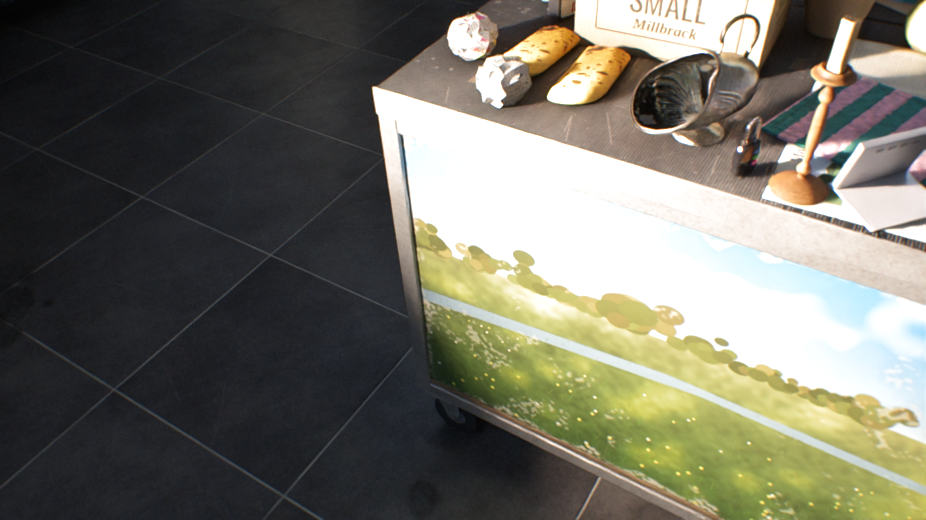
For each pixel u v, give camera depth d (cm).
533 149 90.0
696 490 116.6
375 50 271.0
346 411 156.0
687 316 94.7
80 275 190.5
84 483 146.4
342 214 203.4
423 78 99.8
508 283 110.3
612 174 85.7
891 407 86.0
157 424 155.8
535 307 110.3
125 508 142.1
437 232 112.1
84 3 313.6
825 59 98.4
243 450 150.2
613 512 136.9
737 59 81.4
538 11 112.8
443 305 123.3
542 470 143.8
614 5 98.4
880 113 88.0
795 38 102.9
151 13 303.3
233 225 202.2
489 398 133.6
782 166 82.1
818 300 82.4
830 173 80.8
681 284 91.9
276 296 181.7
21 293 186.7
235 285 185.4
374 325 173.2
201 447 151.2
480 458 146.4
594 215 92.7
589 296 102.4
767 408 97.0
